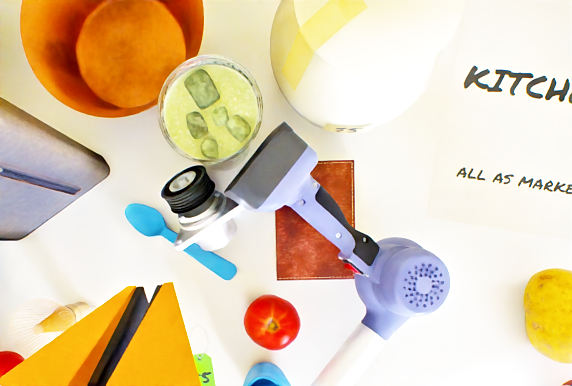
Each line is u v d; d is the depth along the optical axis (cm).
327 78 35.2
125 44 50.5
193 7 43.6
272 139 37.7
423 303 41.4
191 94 38.7
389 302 42.1
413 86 36.6
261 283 51.2
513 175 49.1
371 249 42.4
